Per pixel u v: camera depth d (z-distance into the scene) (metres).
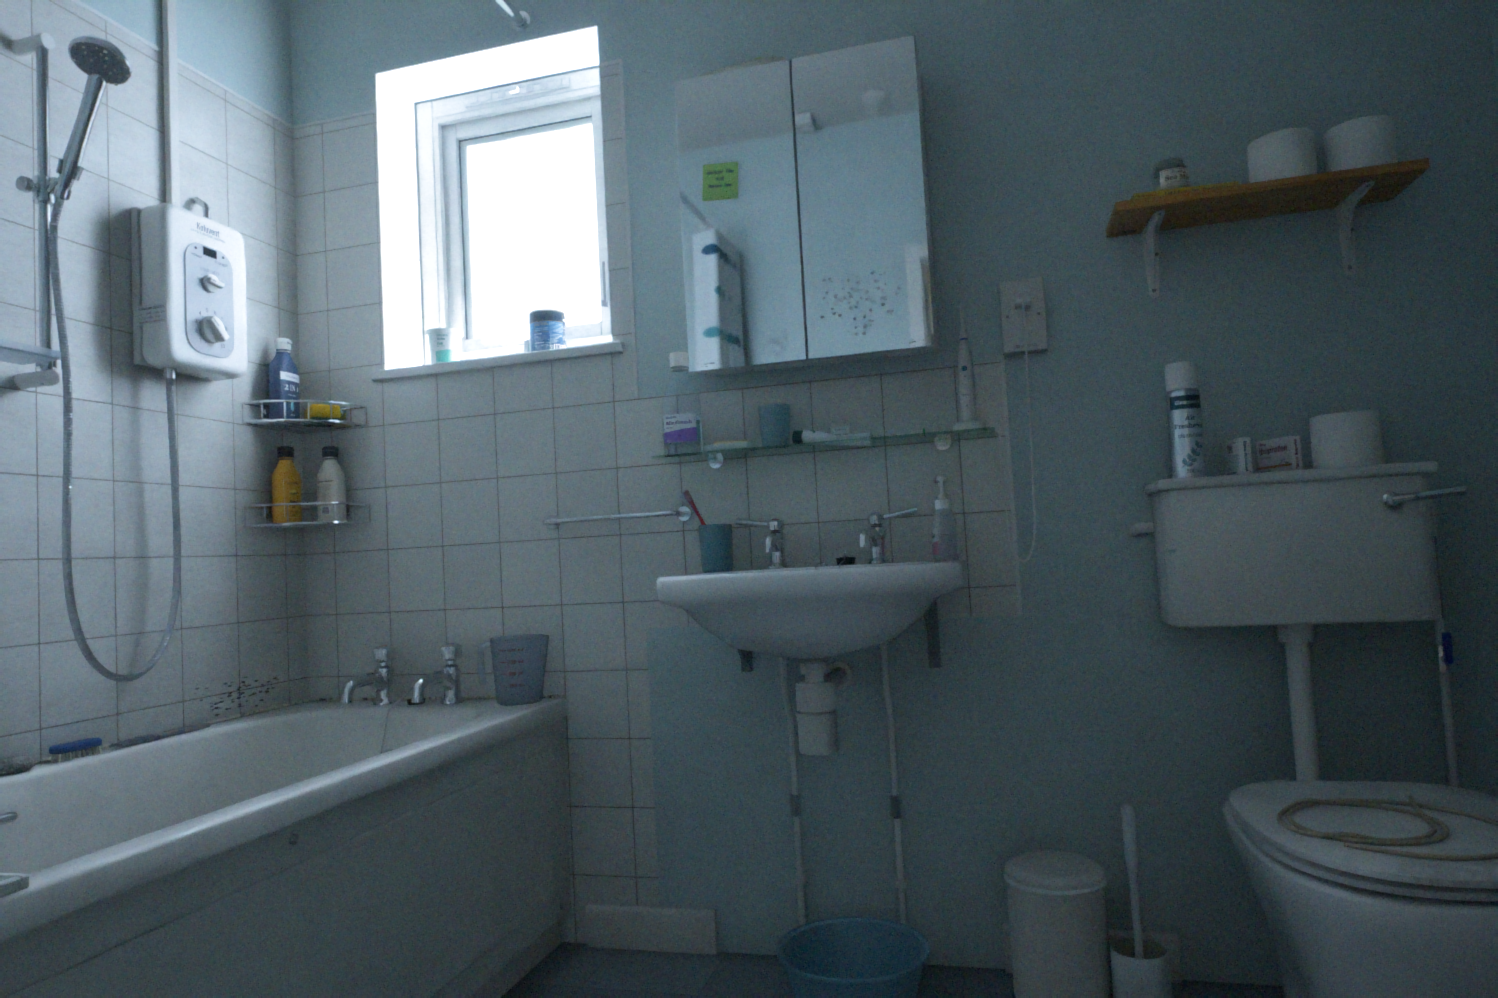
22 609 1.662
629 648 2.107
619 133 2.163
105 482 1.833
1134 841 1.623
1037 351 1.886
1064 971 1.617
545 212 2.428
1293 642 1.642
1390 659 1.715
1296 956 1.297
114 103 1.908
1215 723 1.787
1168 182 1.739
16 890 0.947
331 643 2.314
